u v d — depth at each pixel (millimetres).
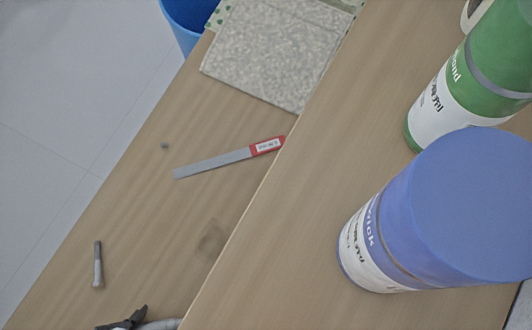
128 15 1959
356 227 313
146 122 929
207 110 936
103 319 832
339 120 429
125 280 849
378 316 384
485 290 390
